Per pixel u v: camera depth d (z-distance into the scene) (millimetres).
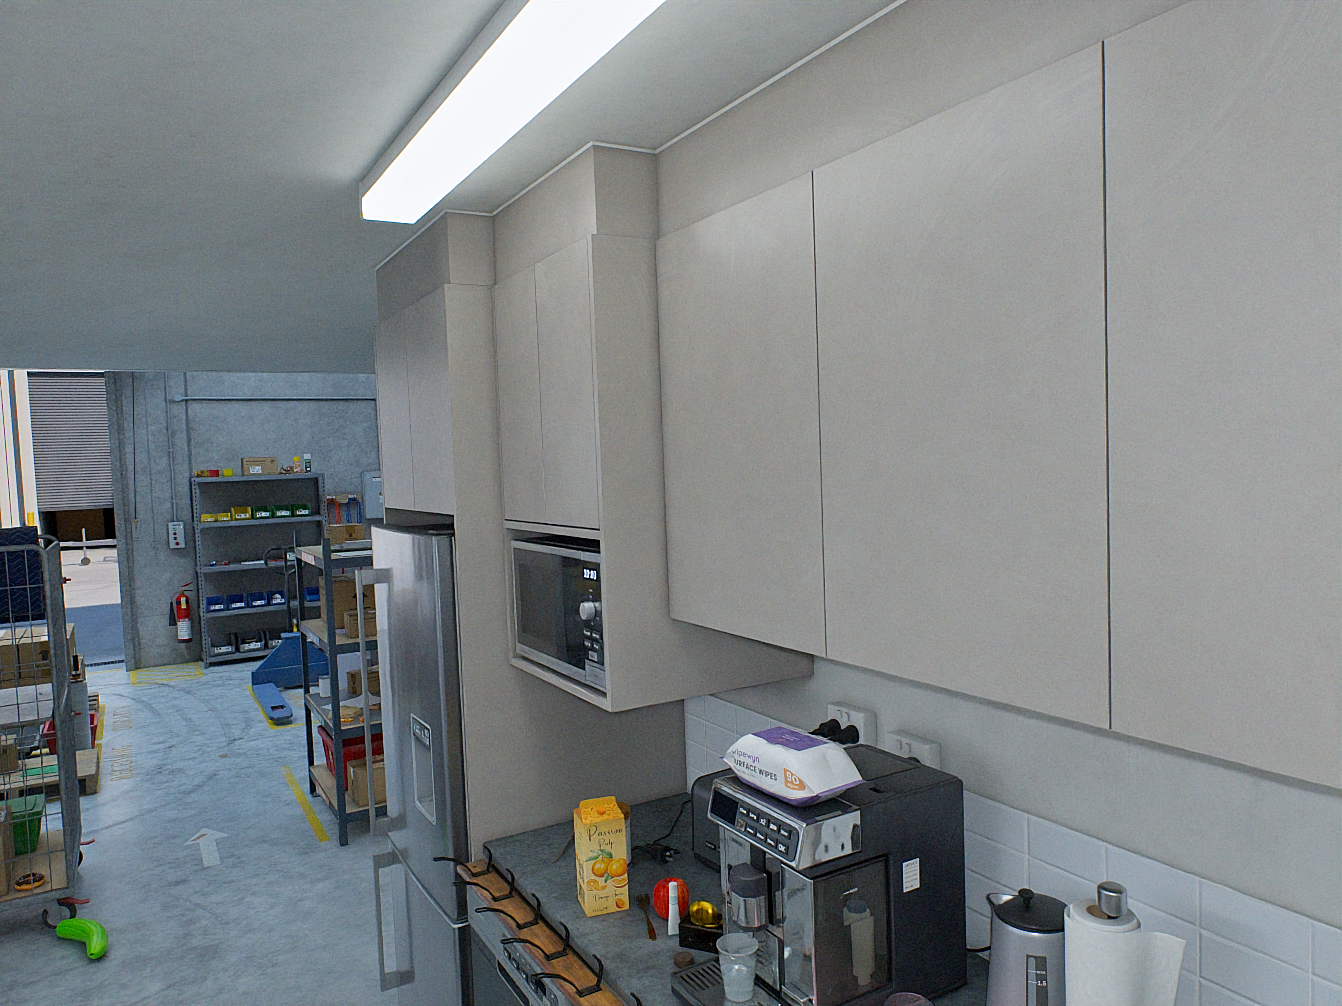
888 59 1315
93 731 6212
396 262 2671
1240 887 1320
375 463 10102
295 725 6810
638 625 1892
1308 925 1239
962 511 1231
